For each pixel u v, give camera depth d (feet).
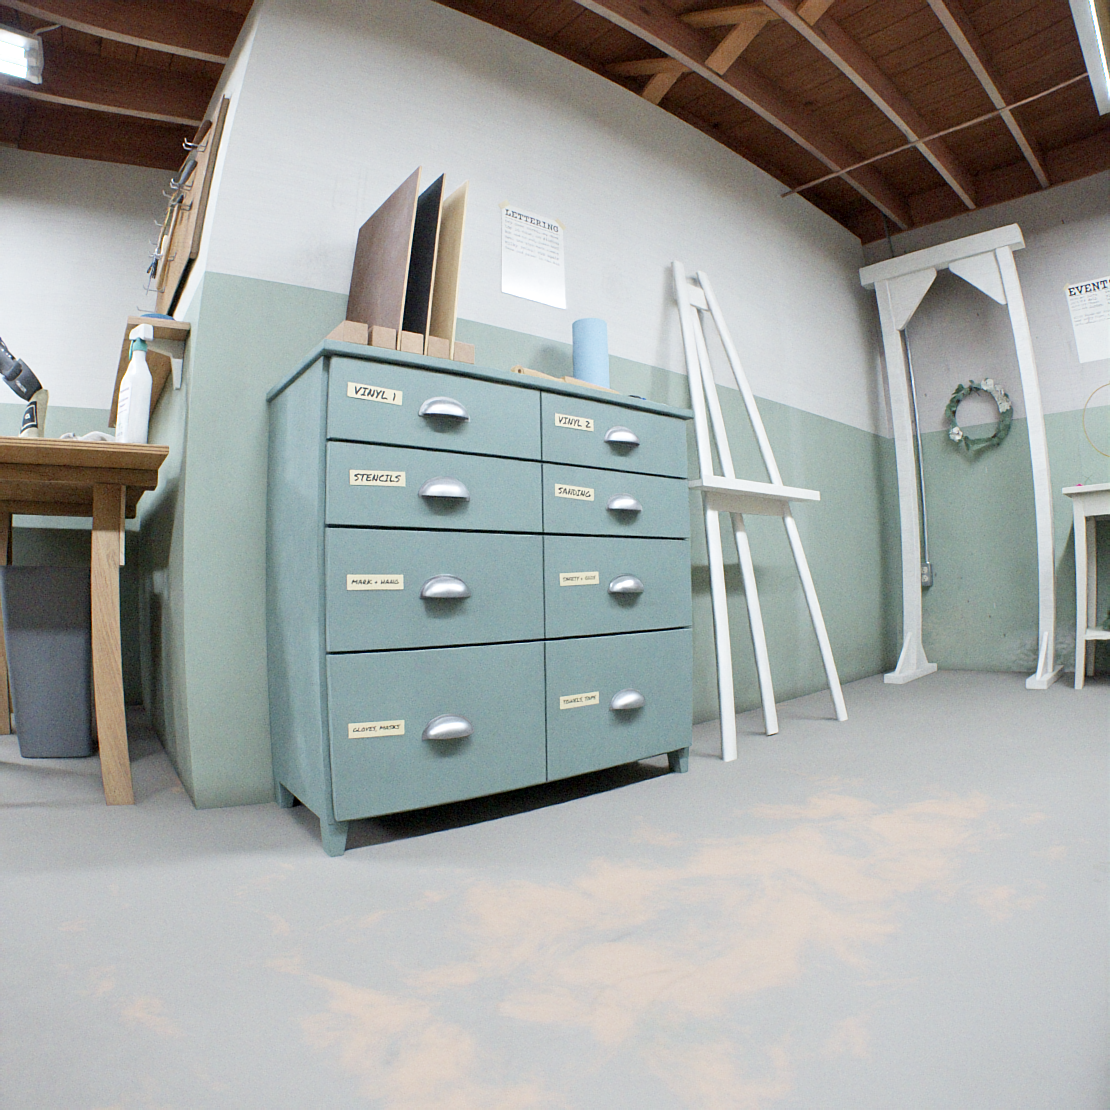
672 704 4.952
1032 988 1.659
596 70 7.356
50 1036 1.518
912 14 5.788
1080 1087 1.271
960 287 8.951
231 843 3.480
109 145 7.341
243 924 2.525
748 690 7.435
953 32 5.228
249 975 2.108
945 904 2.395
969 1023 1.565
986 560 8.746
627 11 5.820
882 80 6.774
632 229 6.815
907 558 8.949
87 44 5.884
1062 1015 1.513
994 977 1.766
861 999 1.839
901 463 9.049
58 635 4.803
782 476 8.090
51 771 4.336
